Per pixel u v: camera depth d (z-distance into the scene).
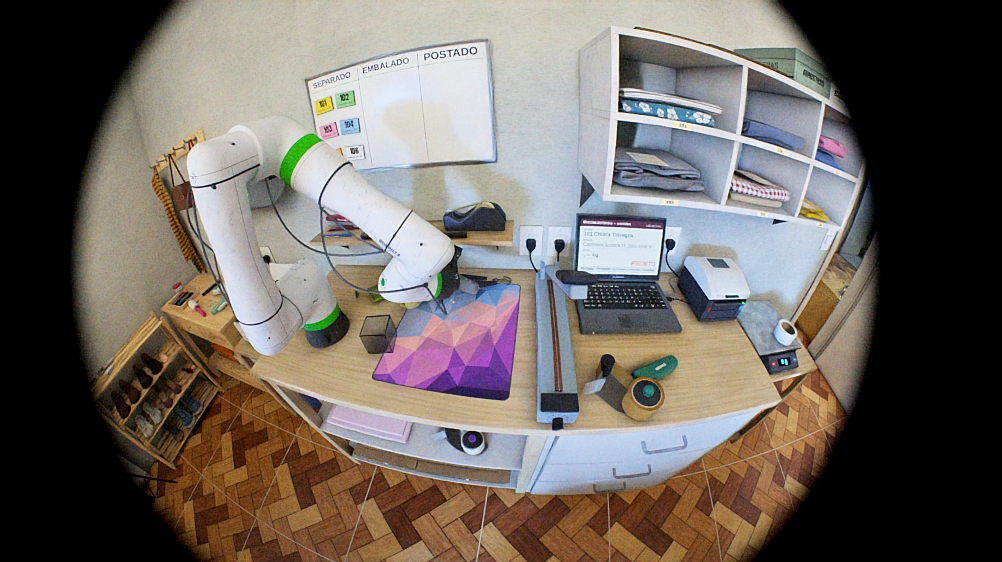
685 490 0.841
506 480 0.947
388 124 0.789
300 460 1.139
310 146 0.462
